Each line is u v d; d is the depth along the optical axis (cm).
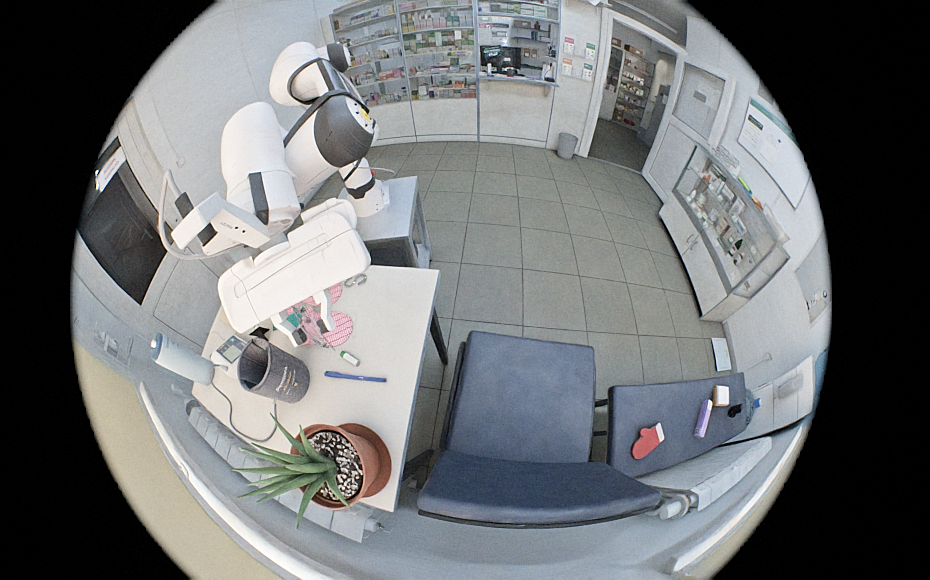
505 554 34.7
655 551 15.1
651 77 200.6
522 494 30.5
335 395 43.4
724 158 69.1
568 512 23.5
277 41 71.6
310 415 41.1
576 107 180.1
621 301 130.1
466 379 70.1
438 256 156.0
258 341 36.0
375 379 44.1
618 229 163.4
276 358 35.5
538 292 137.6
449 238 163.8
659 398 60.6
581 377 66.9
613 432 58.9
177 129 40.9
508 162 218.3
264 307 21.1
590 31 89.2
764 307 57.6
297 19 67.6
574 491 30.1
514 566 28.4
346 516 33.4
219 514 15.2
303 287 21.9
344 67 32.9
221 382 44.1
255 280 20.5
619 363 110.7
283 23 58.7
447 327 130.2
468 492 30.6
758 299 65.1
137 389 22.3
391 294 55.0
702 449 43.5
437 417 106.3
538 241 158.3
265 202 17.1
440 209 181.1
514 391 67.1
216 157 87.2
